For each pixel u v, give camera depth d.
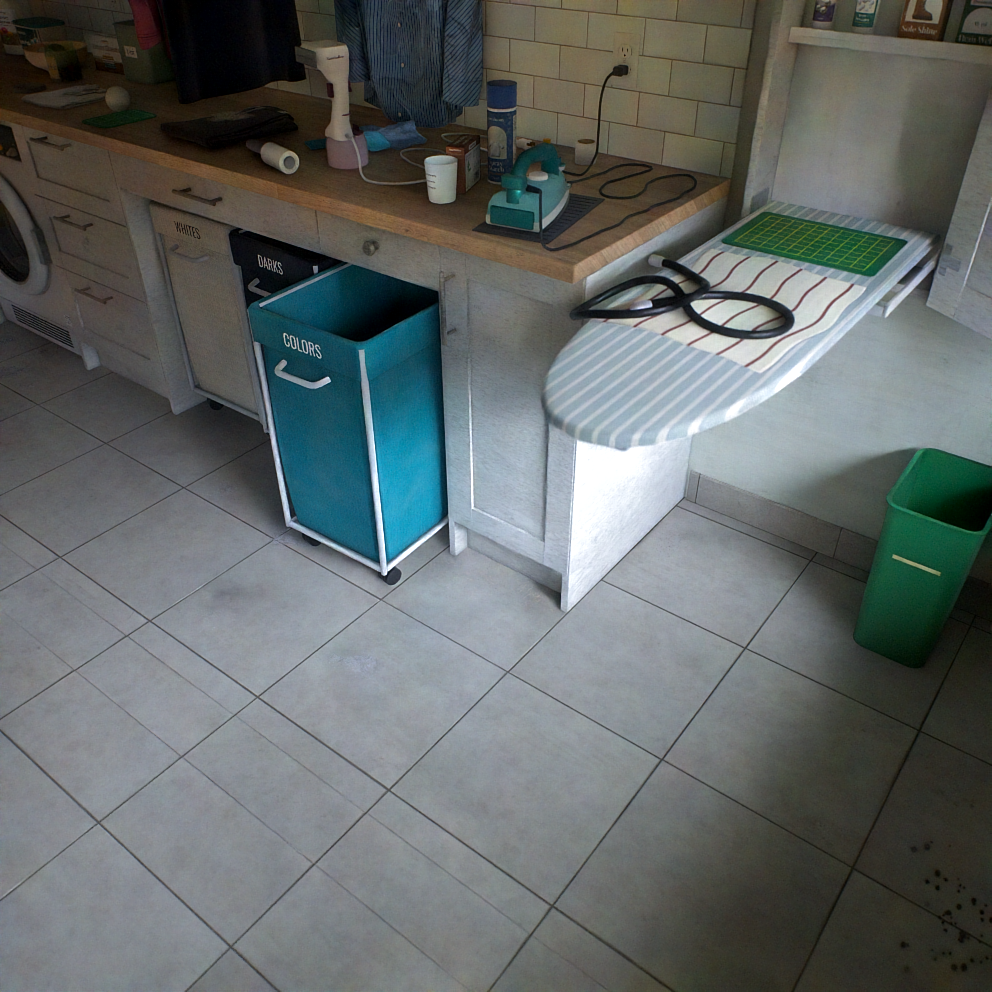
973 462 2.025
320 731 1.954
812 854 1.709
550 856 1.710
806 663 2.103
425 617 2.236
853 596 2.286
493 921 1.608
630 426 1.225
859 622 2.117
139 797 1.822
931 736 1.932
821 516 2.377
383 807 1.799
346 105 2.110
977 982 1.517
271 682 2.069
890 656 2.101
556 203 1.836
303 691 2.045
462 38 2.238
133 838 1.747
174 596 2.305
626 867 1.690
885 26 1.746
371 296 2.363
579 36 2.149
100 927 1.604
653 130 2.146
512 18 2.236
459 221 1.868
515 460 2.103
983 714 1.978
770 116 1.874
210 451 2.849
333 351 1.929
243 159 2.241
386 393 2.014
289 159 2.121
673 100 2.081
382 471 2.102
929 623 1.992
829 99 1.871
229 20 2.427
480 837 1.744
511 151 2.029
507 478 2.151
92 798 1.821
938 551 1.888
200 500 2.638
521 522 2.196
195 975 1.536
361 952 1.565
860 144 1.875
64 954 1.566
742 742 1.921
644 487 2.356
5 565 2.408
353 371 1.923
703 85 2.022
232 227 2.477
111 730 1.960
